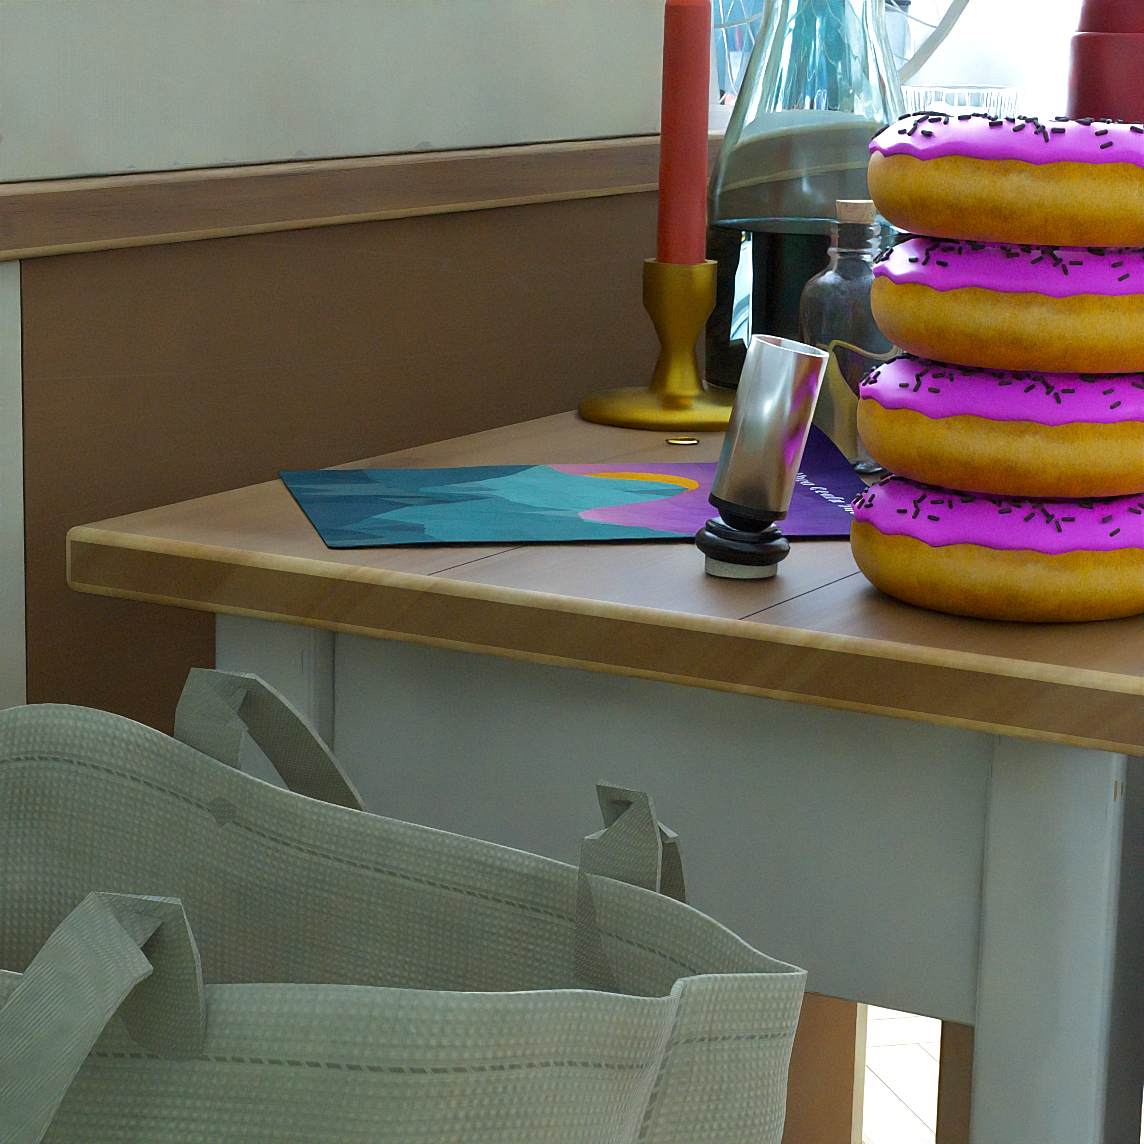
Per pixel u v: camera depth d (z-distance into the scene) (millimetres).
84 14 993
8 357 991
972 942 878
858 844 892
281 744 843
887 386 862
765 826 907
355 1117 602
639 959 744
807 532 974
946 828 876
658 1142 663
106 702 1060
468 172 1218
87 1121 634
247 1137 614
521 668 942
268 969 830
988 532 838
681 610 858
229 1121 617
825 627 840
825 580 906
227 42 1065
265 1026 614
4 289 985
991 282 828
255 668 981
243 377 1110
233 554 931
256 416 1120
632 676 865
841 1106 1719
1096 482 838
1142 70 1251
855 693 828
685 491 1047
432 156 1194
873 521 866
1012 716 805
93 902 620
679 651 854
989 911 862
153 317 1057
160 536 950
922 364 867
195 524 972
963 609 849
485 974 789
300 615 920
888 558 858
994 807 855
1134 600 847
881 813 886
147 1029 628
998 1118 871
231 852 824
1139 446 837
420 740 966
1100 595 840
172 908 615
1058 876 849
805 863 902
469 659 951
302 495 1026
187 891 835
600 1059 621
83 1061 602
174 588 943
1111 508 848
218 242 1086
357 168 1146
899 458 857
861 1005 1727
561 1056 613
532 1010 604
